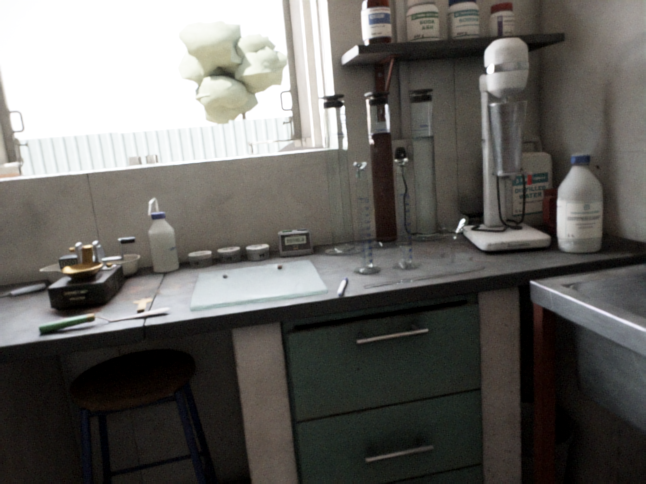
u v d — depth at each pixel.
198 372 1.672
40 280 1.516
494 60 1.285
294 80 2.235
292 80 2.234
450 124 1.677
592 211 1.243
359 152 1.638
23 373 1.305
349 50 1.573
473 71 1.659
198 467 1.287
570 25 1.529
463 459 1.254
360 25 1.565
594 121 1.482
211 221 1.590
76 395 1.243
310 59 1.694
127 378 1.312
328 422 1.166
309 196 1.634
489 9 1.631
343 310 1.106
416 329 1.129
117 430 1.657
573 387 1.522
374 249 1.526
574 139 1.574
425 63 1.624
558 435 1.579
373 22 1.440
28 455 1.274
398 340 1.161
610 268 1.213
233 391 1.707
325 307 1.097
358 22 1.563
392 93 1.622
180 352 1.451
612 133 1.420
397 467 1.223
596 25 1.428
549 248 1.350
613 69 1.388
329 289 1.162
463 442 1.245
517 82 1.283
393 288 1.127
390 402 1.187
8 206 1.474
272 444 1.172
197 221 1.582
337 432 1.175
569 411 1.556
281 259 1.505
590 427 1.469
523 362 1.779
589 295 1.091
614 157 1.424
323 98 1.419
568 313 0.993
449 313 1.173
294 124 2.271
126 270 1.429
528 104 1.715
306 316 1.093
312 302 1.089
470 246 1.454
